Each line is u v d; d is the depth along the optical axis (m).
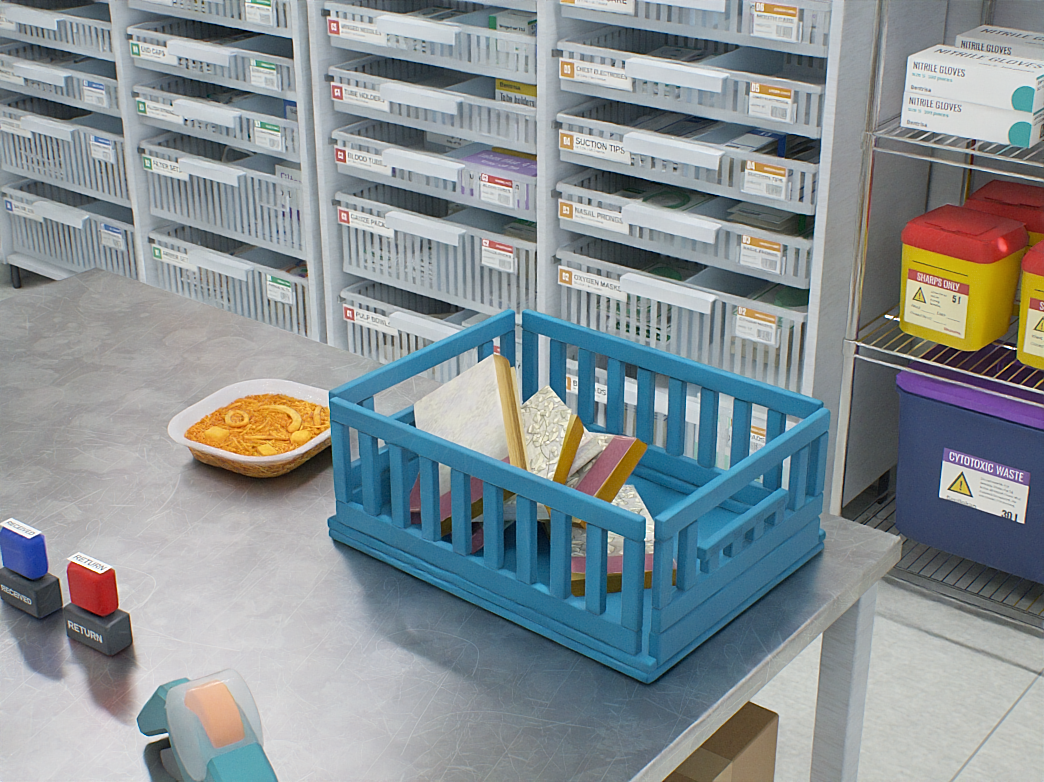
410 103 3.505
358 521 1.572
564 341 1.711
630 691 1.378
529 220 3.843
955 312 2.920
